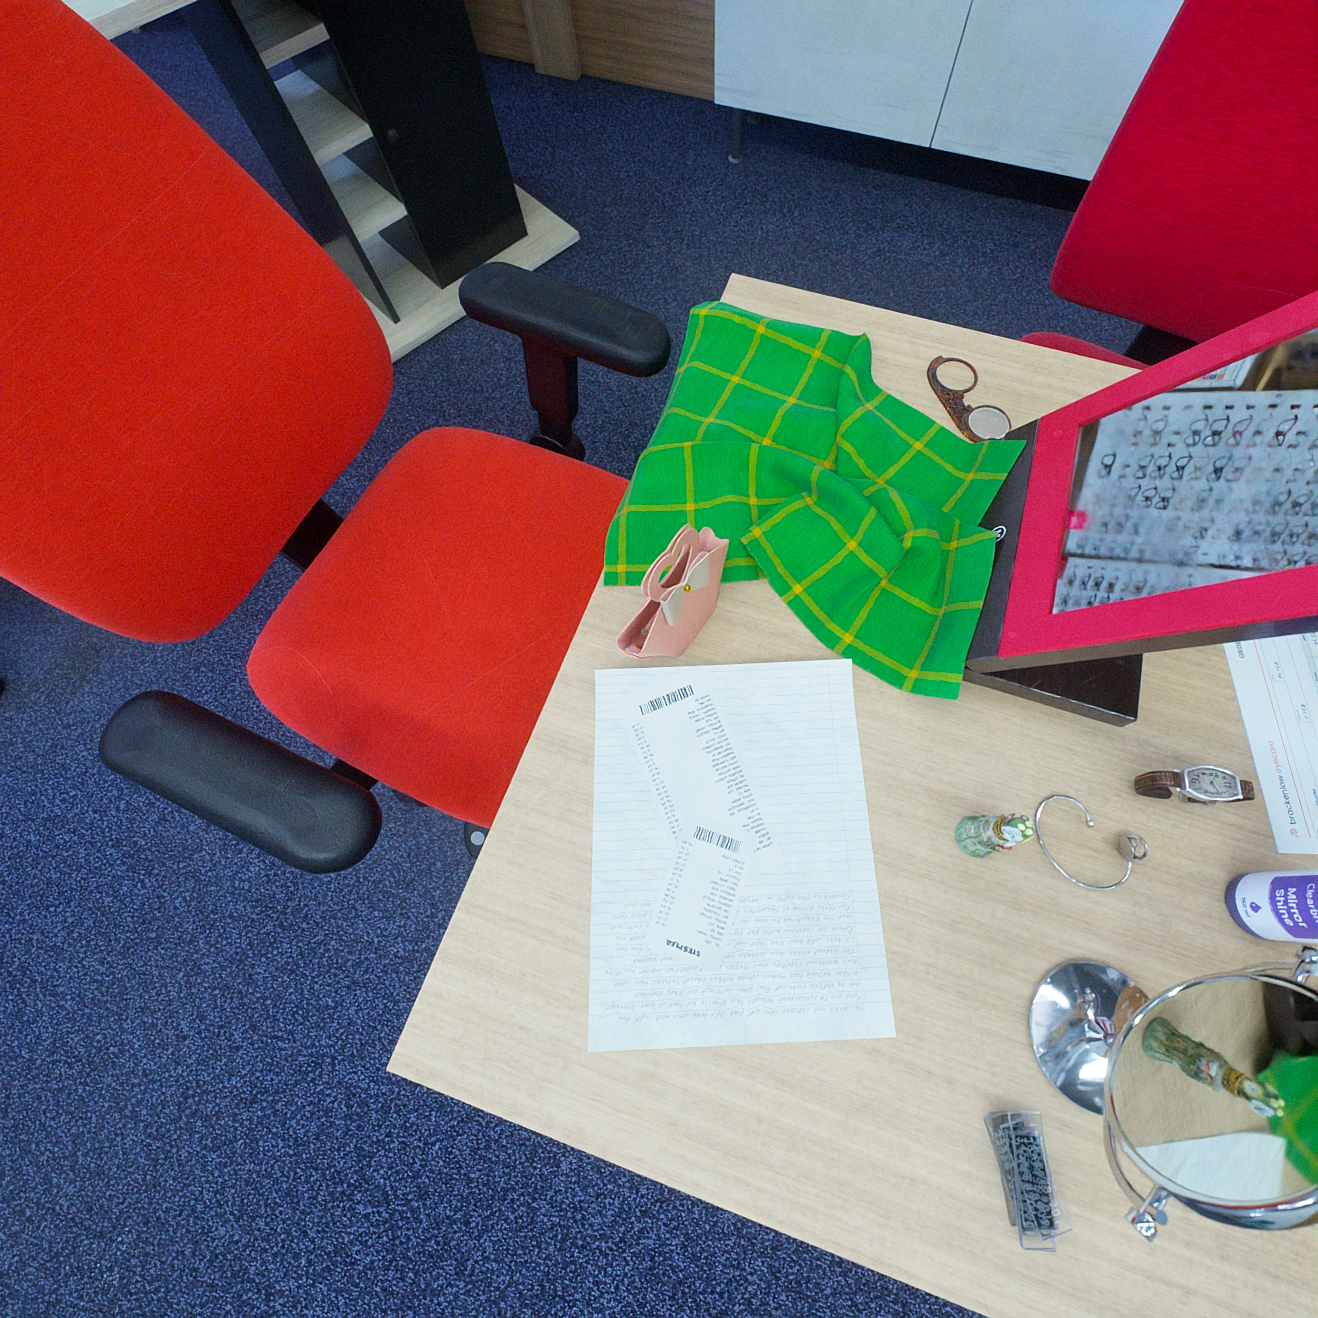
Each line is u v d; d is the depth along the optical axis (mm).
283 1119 1036
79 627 1345
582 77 2015
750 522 573
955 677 497
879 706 521
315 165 1269
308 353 669
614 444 1511
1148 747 509
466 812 696
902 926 462
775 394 633
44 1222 989
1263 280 849
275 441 678
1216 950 456
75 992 1101
